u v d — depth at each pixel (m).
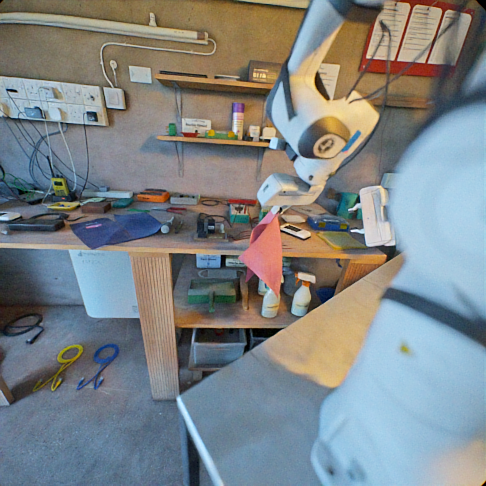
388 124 1.313
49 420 1.074
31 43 1.074
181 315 1.051
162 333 0.972
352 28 1.115
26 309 1.684
